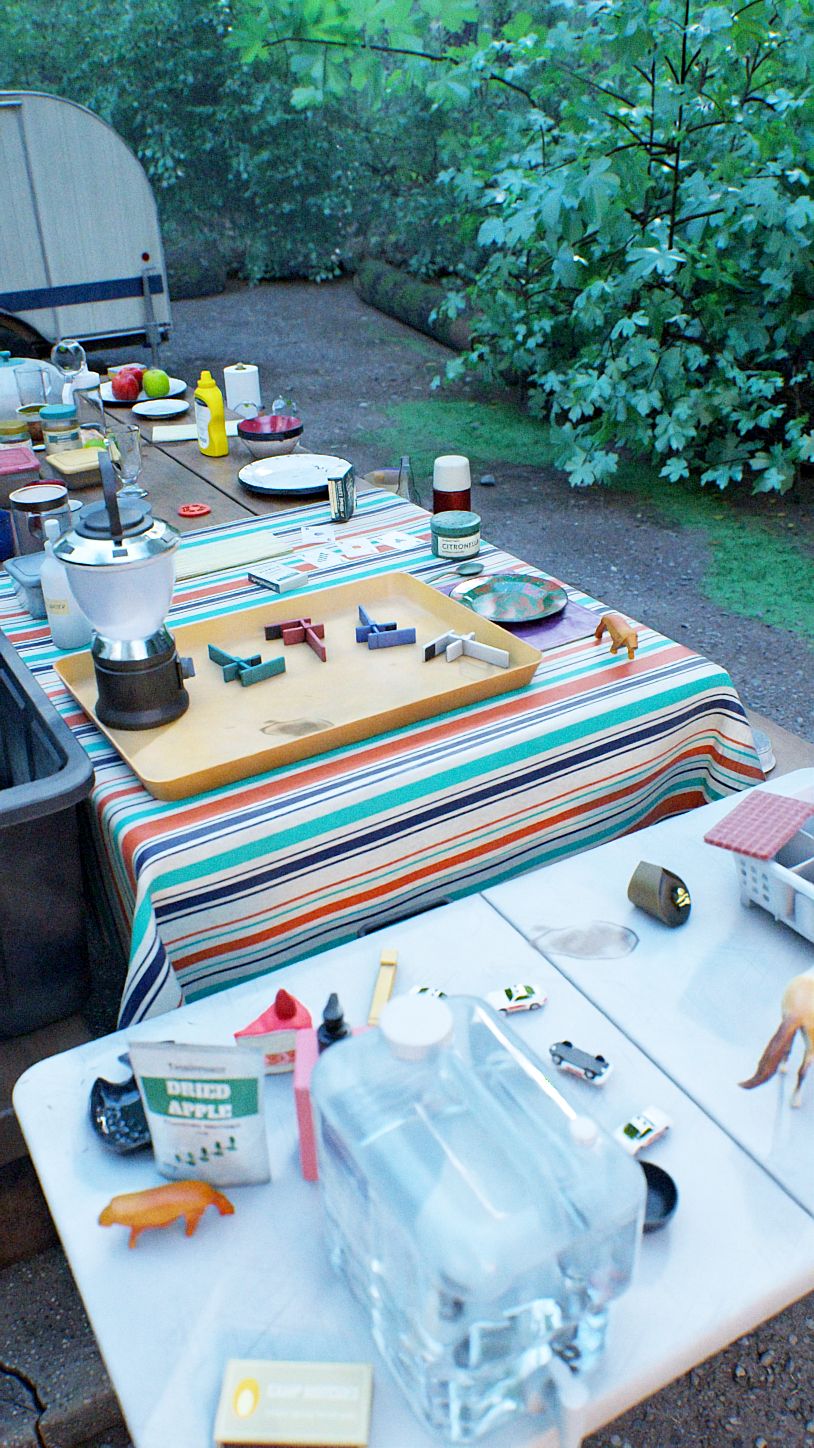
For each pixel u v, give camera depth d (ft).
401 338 27.398
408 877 5.218
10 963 4.899
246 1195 3.678
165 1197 3.482
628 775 5.679
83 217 20.444
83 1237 3.562
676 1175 3.700
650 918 4.803
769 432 17.881
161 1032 4.310
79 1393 5.420
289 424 9.257
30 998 5.043
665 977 4.494
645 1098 3.976
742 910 4.832
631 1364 3.170
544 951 4.641
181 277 32.313
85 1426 5.462
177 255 32.429
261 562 7.193
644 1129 3.768
